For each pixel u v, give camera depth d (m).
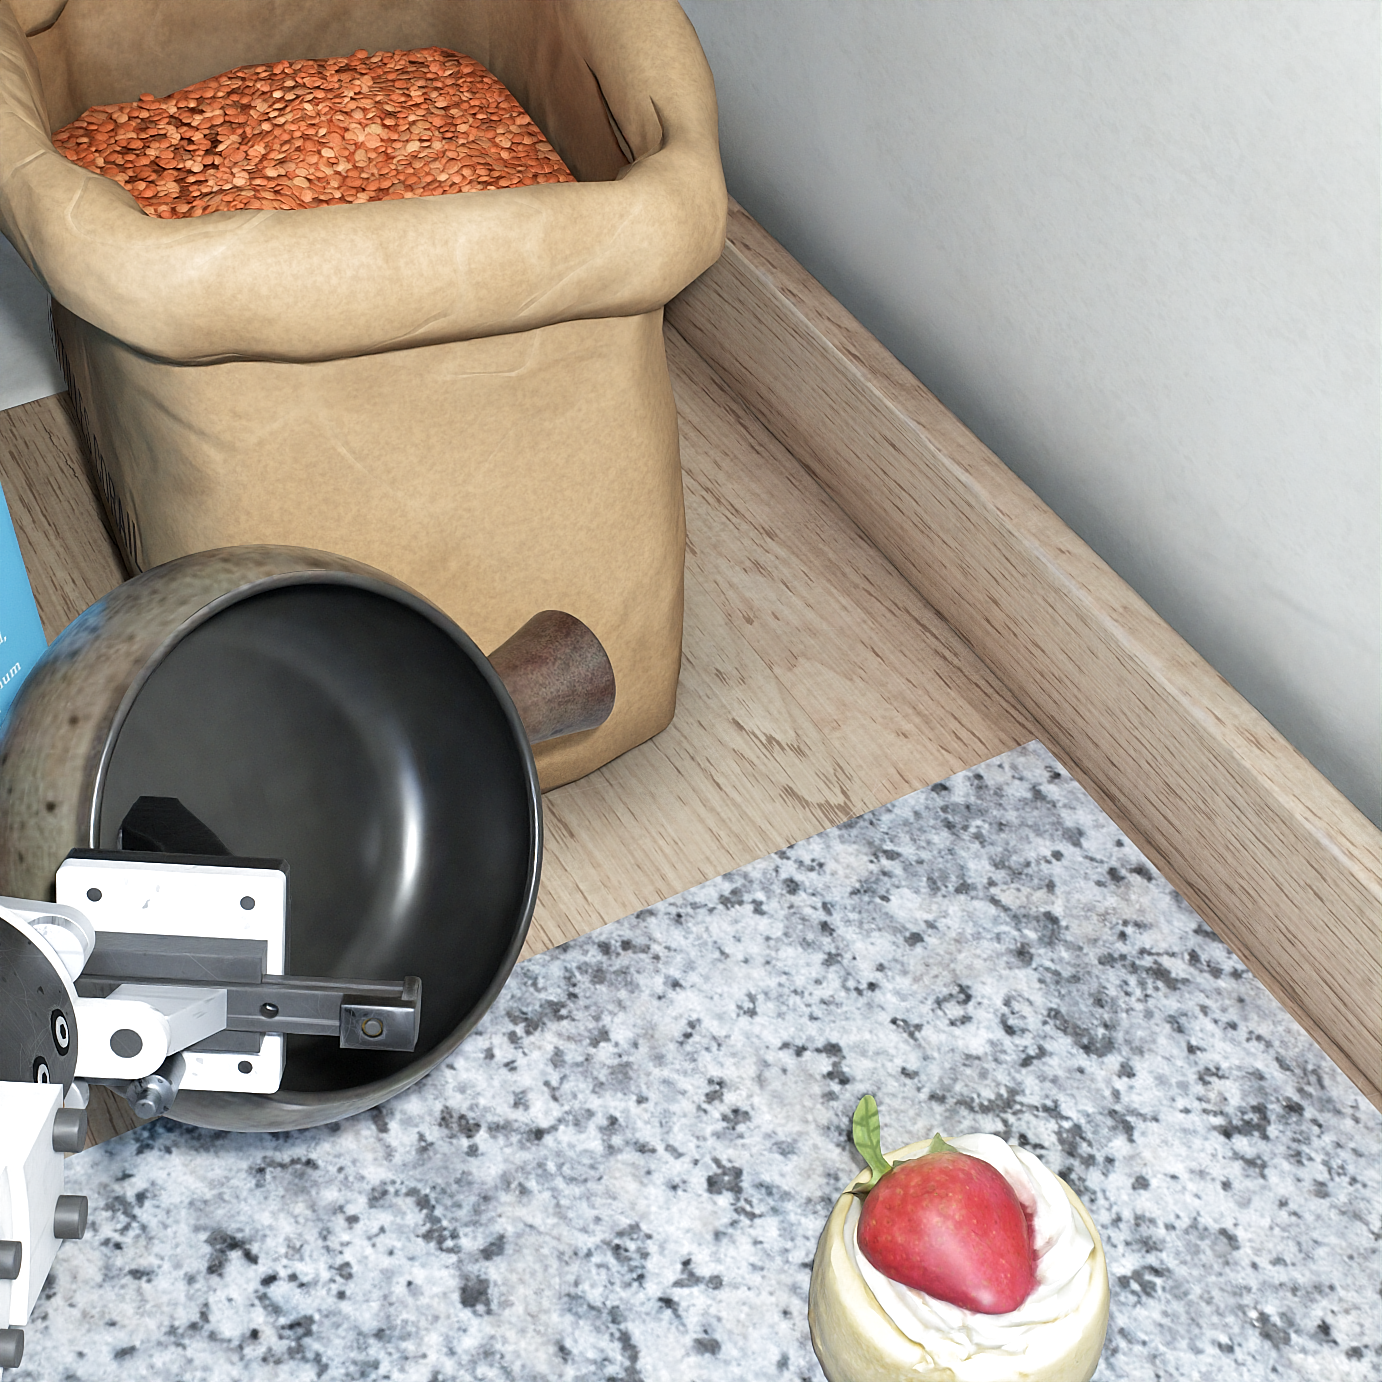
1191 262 0.643
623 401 0.636
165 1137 0.643
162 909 0.422
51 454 0.862
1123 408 0.701
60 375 0.946
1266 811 0.655
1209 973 0.686
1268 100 0.589
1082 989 0.682
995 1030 0.671
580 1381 0.590
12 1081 0.363
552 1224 0.623
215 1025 0.416
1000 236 0.729
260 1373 0.591
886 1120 0.648
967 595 0.773
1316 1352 0.597
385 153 0.706
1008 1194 0.562
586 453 0.638
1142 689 0.692
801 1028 0.671
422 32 0.764
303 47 0.758
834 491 0.838
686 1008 0.676
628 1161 0.638
